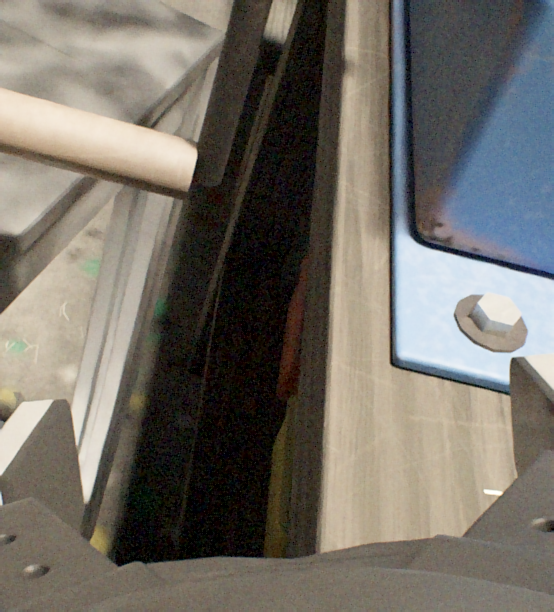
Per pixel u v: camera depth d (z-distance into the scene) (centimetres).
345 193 35.6
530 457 16.2
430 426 29.2
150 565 10.9
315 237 37.7
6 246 50.4
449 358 30.4
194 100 69.0
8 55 60.8
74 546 9.9
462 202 32.2
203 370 134.6
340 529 26.0
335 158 37.6
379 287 32.7
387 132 38.8
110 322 85.6
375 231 34.6
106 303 83.4
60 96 59.5
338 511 26.4
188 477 99.4
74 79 60.9
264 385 109.5
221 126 42.0
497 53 29.3
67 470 16.7
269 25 136.4
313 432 29.5
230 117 41.8
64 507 16.3
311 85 103.5
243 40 39.3
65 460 16.6
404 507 27.0
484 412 30.2
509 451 29.4
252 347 112.9
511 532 9.3
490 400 30.6
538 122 30.0
